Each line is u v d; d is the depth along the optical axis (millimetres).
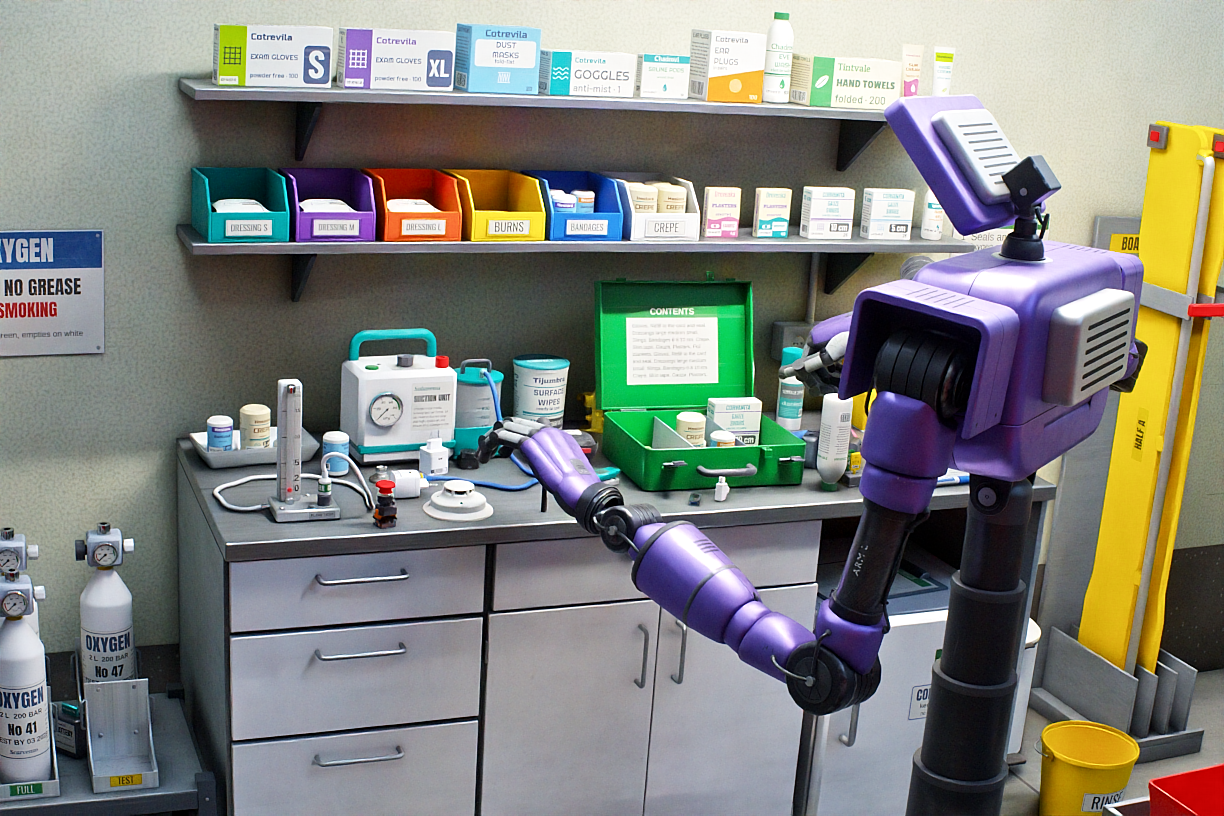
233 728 2930
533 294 3641
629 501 3216
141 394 3356
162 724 3199
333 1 3289
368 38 3167
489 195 3511
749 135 3741
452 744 3117
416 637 3025
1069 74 4042
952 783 2775
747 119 3728
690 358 3613
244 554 2842
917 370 2315
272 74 3111
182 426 3409
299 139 3296
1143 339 4128
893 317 2457
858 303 2350
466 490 3057
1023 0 3930
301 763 3003
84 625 3080
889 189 3745
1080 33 4022
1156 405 4092
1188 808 2005
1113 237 4198
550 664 3153
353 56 3165
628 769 3293
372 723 3038
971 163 2526
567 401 3746
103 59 3140
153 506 3431
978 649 2729
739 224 3794
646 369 3578
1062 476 4353
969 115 2626
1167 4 4105
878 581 2431
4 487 3293
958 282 2450
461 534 2996
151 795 2926
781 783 3458
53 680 3443
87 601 3063
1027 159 2553
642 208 3455
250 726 2942
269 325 3425
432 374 3309
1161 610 4208
